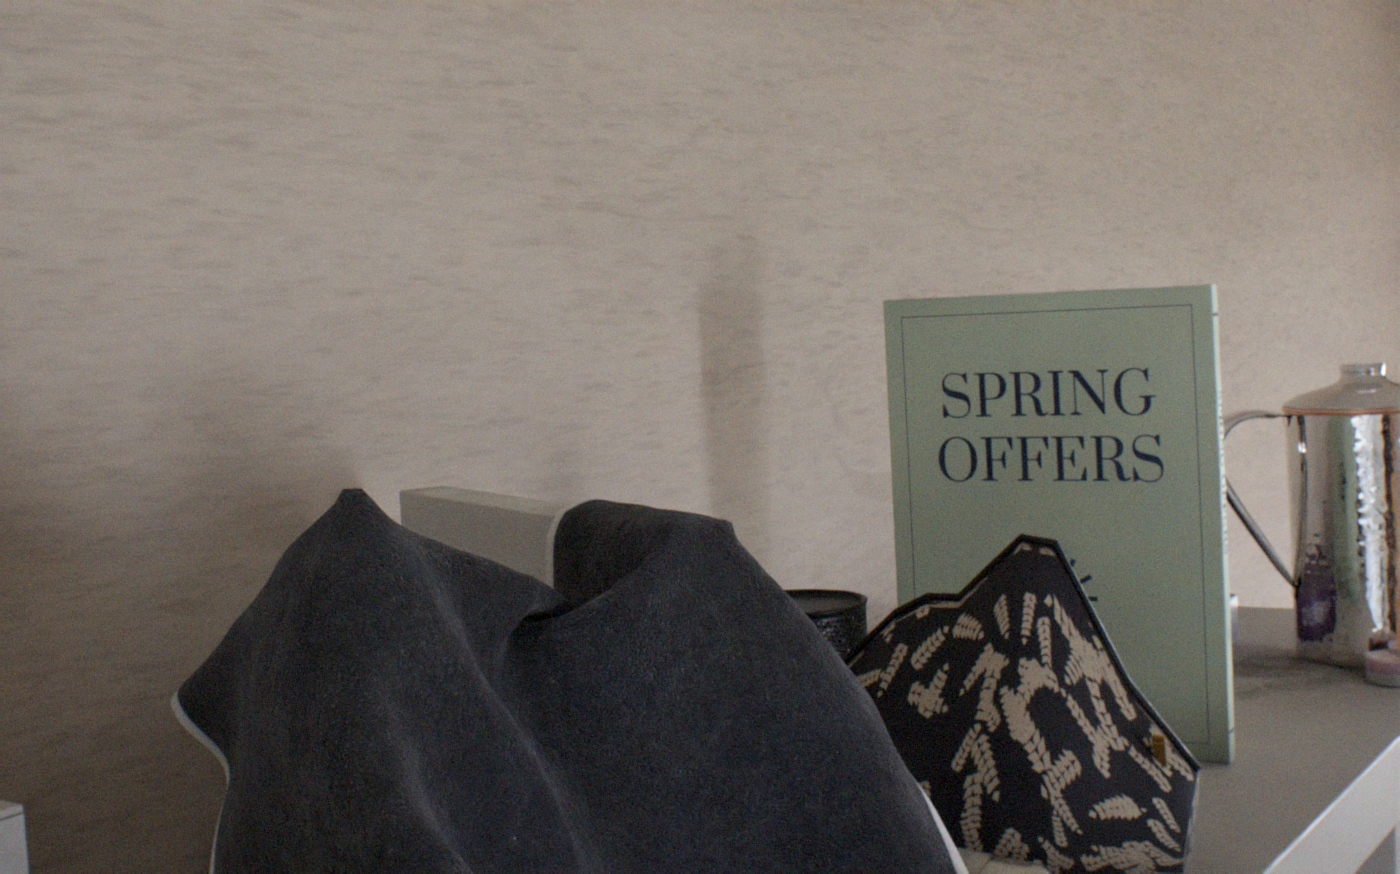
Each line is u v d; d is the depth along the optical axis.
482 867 0.608
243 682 0.647
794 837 0.676
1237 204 2.215
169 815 0.856
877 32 1.466
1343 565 1.228
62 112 0.824
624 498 1.162
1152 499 1.033
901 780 0.685
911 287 1.495
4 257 0.796
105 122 0.844
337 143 0.967
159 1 0.872
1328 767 0.991
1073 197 1.785
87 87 0.836
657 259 1.202
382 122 0.996
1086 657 0.852
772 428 1.311
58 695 0.808
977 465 1.088
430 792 0.603
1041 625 0.854
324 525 0.635
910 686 0.873
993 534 1.084
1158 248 1.978
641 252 1.188
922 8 1.533
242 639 0.650
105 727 0.828
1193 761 0.844
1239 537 2.174
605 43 1.165
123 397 0.846
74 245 0.827
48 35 0.819
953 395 1.095
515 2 1.093
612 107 1.169
